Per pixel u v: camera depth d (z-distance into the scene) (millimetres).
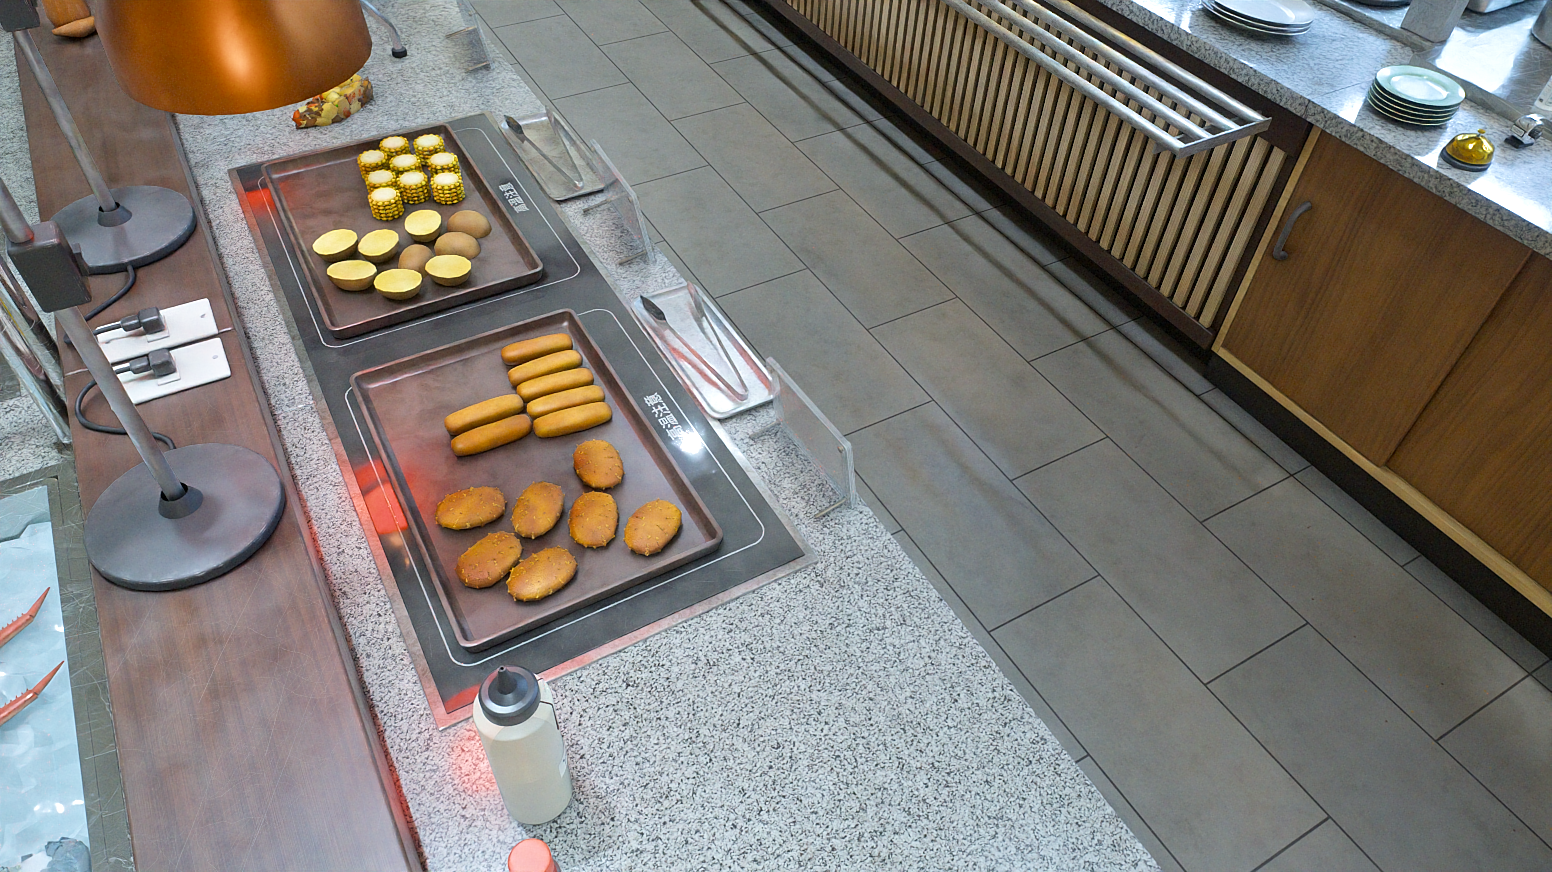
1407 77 2011
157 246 1262
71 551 1081
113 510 974
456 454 1173
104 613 917
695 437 1224
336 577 1073
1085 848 905
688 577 1083
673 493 1155
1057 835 912
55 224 770
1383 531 2284
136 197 1325
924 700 1000
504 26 3833
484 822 900
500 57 1879
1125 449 2430
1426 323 2035
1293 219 2173
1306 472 2400
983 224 3054
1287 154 2179
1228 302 2450
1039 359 2642
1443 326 2007
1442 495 2155
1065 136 2716
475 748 948
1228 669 2022
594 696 989
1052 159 2798
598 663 1014
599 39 3789
